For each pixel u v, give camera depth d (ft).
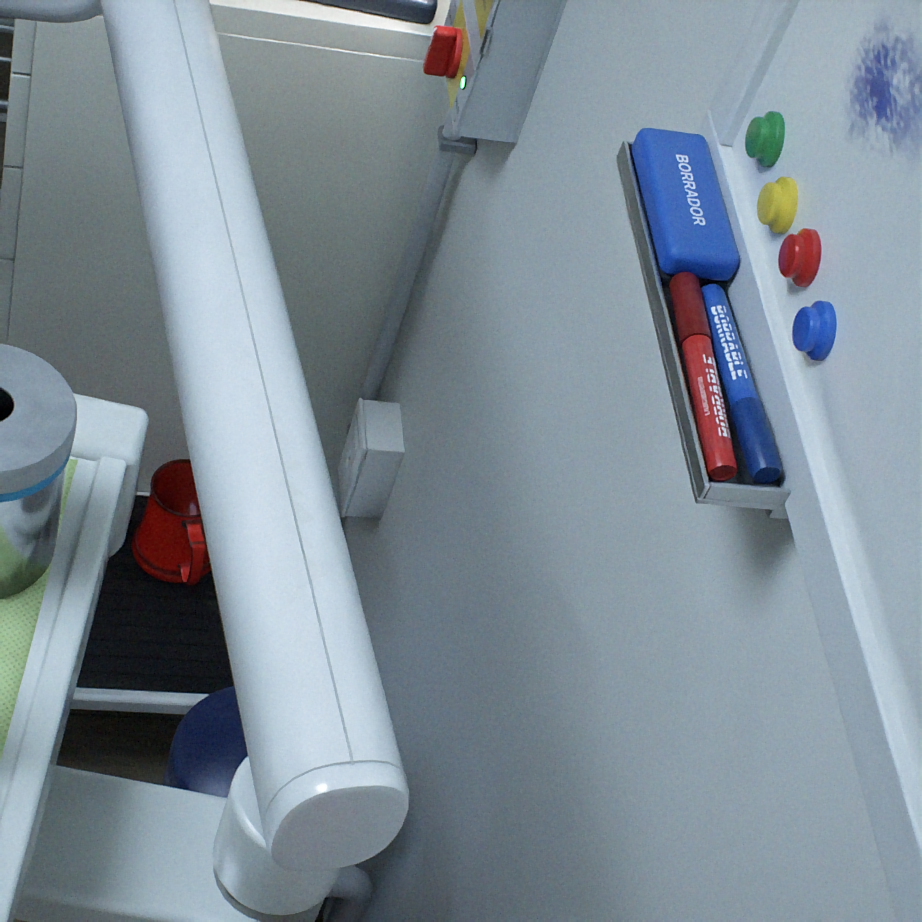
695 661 3.471
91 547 2.708
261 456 2.687
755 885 3.129
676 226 3.247
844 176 2.933
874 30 2.873
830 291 2.948
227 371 2.791
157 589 6.399
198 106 3.158
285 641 2.495
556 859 4.176
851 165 2.912
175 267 2.966
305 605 2.530
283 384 2.791
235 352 2.810
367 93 5.474
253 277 2.925
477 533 5.080
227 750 4.932
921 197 2.679
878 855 2.720
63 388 2.506
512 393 4.855
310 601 2.535
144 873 2.763
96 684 6.091
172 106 3.158
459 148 5.439
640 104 4.047
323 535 2.623
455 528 5.322
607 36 4.318
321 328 6.235
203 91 3.193
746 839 3.180
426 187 5.593
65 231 5.785
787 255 3.023
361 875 4.920
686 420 3.029
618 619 3.907
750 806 3.175
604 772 3.912
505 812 4.597
